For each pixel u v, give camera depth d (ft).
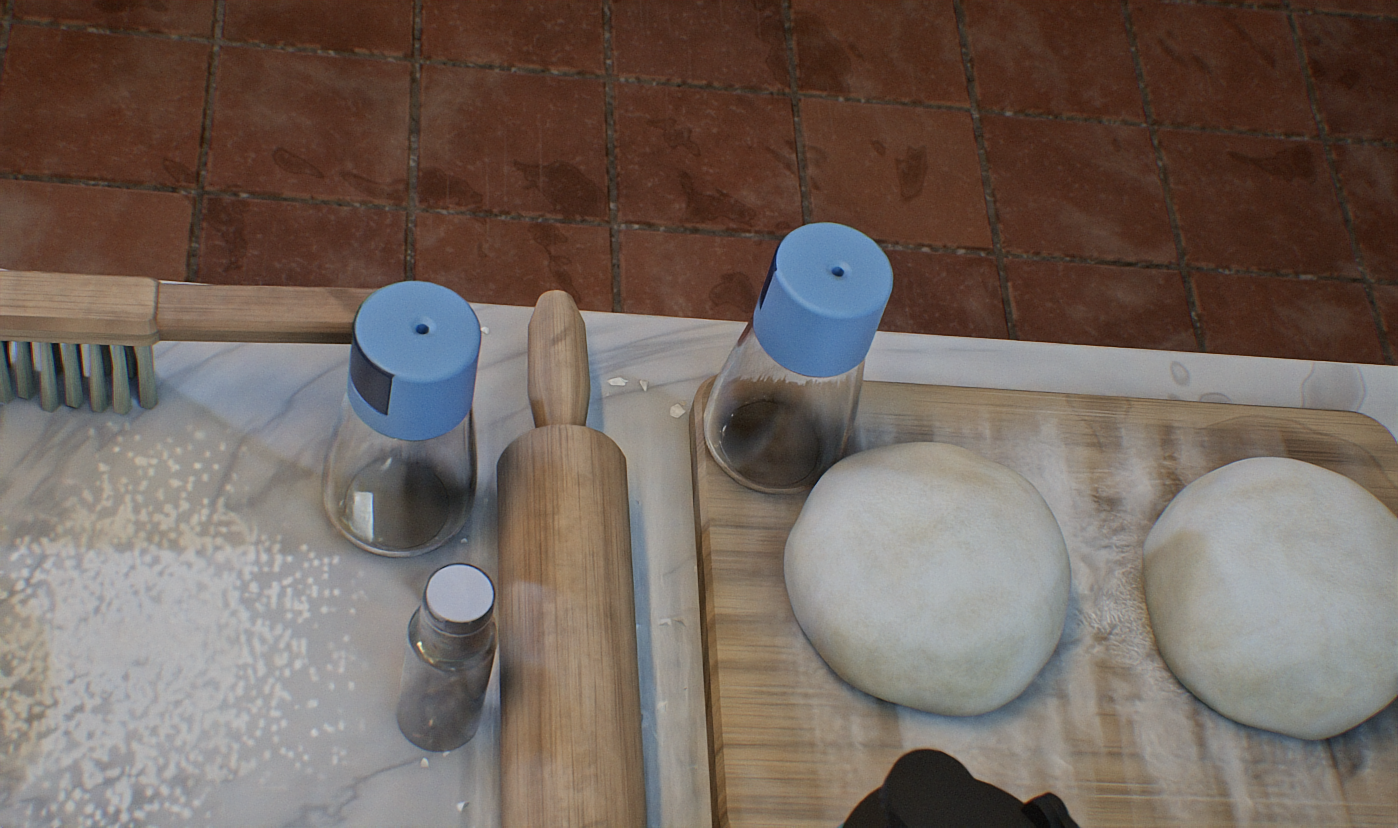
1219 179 7.535
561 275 6.754
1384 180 7.679
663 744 2.857
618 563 2.822
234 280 6.511
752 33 7.540
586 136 7.116
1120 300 7.122
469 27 7.307
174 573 2.874
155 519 2.914
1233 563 2.879
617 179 7.037
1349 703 2.876
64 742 2.710
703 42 7.470
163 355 3.073
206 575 2.879
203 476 2.969
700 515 3.015
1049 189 7.360
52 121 6.739
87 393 3.014
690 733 2.874
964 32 7.753
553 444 2.887
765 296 2.786
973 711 2.841
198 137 6.810
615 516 2.863
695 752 2.859
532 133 7.080
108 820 2.661
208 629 2.835
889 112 7.438
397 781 2.758
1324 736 2.930
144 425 3.000
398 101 7.054
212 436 3.009
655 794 2.813
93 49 6.942
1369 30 8.138
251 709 2.780
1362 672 2.855
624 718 2.688
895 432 3.149
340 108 6.990
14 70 6.830
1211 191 7.493
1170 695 2.970
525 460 2.888
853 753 2.827
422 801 2.749
